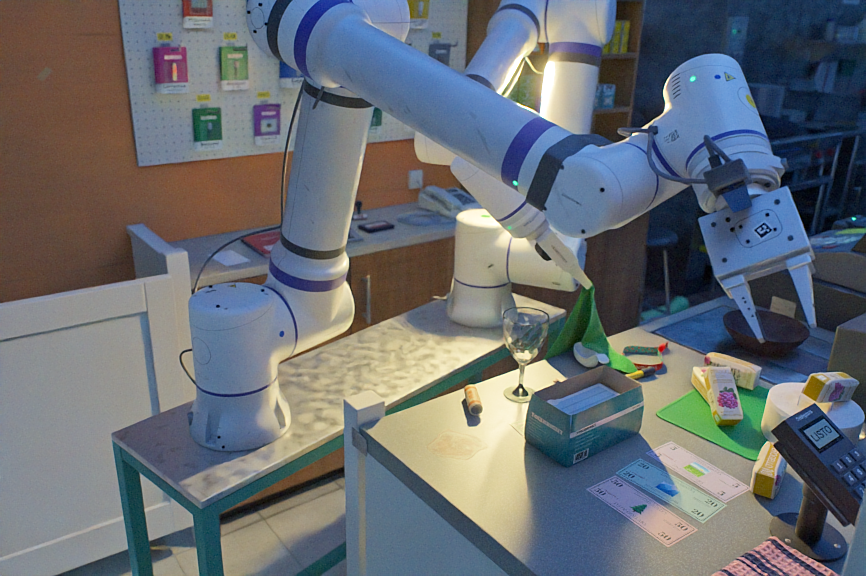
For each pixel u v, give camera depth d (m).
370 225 2.610
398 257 2.549
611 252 3.265
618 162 0.886
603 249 3.224
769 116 5.031
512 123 0.928
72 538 2.082
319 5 1.066
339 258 1.471
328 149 1.317
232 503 1.333
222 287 1.442
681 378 1.494
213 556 1.328
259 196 2.578
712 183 0.805
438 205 2.809
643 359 1.570
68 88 2.119
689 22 4.138
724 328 1.731
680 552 1.016
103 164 2.237
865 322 1.369
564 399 1.286
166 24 2.212
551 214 0.899
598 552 1.012
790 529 1.057
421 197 2.877
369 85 1.034
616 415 1.233
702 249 4.472
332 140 1.308
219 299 1.384
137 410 2.088
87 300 1.905
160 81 2.205
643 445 1.262
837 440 1.003
